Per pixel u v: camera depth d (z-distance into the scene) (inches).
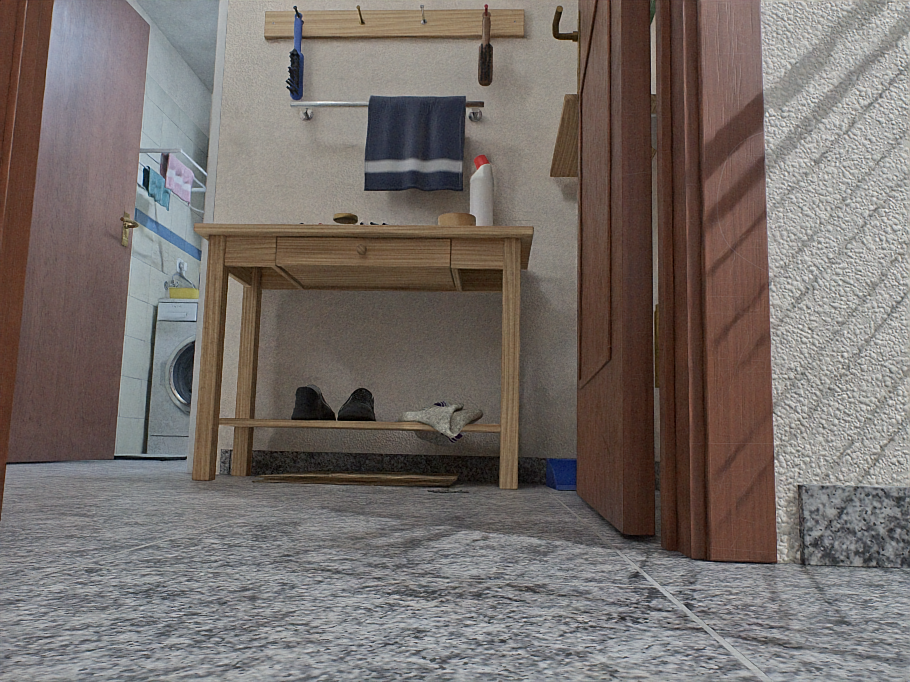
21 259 36.05
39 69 37.18
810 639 16.68
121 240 128.76
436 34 94.76
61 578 21.60
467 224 77.91
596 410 46.74
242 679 12.89
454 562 26.40
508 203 92.08
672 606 19.85
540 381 89.00
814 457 28.72
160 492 56.96
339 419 78.18
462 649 15.14
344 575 23.26
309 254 77.37
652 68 86.48
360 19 94.81
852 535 27.83
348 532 34.48
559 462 81.22
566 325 89.71
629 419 34.30
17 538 29.71
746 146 29.95
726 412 28.62
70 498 49.41
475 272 88.26
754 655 15.24
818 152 30.29
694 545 28.49
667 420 31.29
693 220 30.15
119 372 128.50
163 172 138.98
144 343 156.40
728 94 30.28
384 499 55.57
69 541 29.23
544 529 37.84
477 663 14.19
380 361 90.33
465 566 25.58
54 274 111.48
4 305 34.21
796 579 24.63
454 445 88.54
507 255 76.08
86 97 118.77
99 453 122.99
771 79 30.80
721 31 30.65
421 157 89.35
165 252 165.29
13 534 30.87
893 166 30.05
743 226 29.53
